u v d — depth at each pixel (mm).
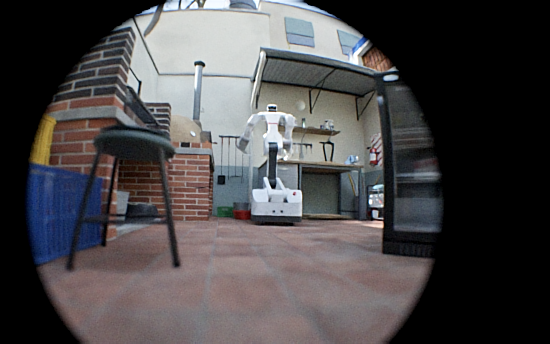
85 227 739
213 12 3480
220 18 3489
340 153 3405
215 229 1515
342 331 283
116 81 917
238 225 1834
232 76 3248
